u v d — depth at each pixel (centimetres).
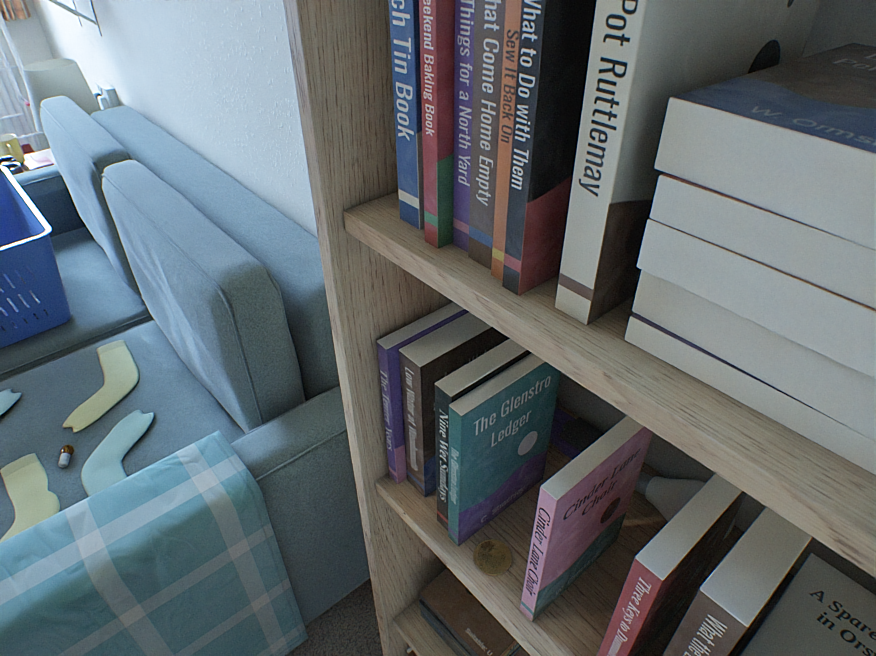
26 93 272.2
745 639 48.2
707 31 26.4
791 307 23.1
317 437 90.6
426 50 32.1
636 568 37.2
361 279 49.0
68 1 203.6
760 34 30.0
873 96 24.4
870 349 21.4
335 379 100.0
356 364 53.6
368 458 61.8
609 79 25.1
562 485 41.4
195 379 125.5
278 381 94.8
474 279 36.3
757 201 22.8
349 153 42.3
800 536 37.2
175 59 140.7
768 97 24.1
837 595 46.2
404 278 52.4
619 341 31.3
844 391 23.5
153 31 145.1
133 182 111.9
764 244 23.1
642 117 26.1
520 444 56.2
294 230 110.1
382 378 55.3
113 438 110.7
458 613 77.2
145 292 130.7
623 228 29.9
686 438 26.9
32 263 128.6
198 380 125.3
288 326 100.7
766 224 22.7
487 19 28.9
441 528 59.6
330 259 45.9
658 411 27.6
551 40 26.4
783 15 30.7
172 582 79.5
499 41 28.9
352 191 44.1
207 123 141.2
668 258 26.7
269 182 125.9
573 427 67.4
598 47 24.9
